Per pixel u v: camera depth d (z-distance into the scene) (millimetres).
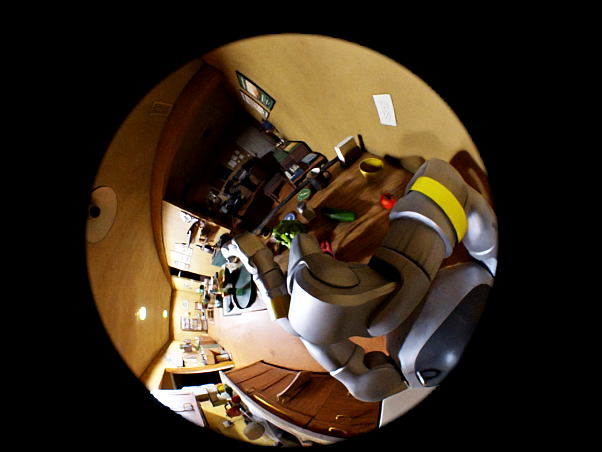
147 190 594
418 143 96
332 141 575
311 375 603
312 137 768
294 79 158
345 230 357
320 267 67
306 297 51
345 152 369
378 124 173
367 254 281
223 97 613
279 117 795
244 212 4225
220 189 4223
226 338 2298
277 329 1356
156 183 683
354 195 369
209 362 1226
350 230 344
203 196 4135
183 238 1741
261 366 983
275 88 282
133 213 431
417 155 130
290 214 583
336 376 66
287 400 272
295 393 362
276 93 342
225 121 1544
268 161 3998
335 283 52
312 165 1009
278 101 451
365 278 63
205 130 1145
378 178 289
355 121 249
